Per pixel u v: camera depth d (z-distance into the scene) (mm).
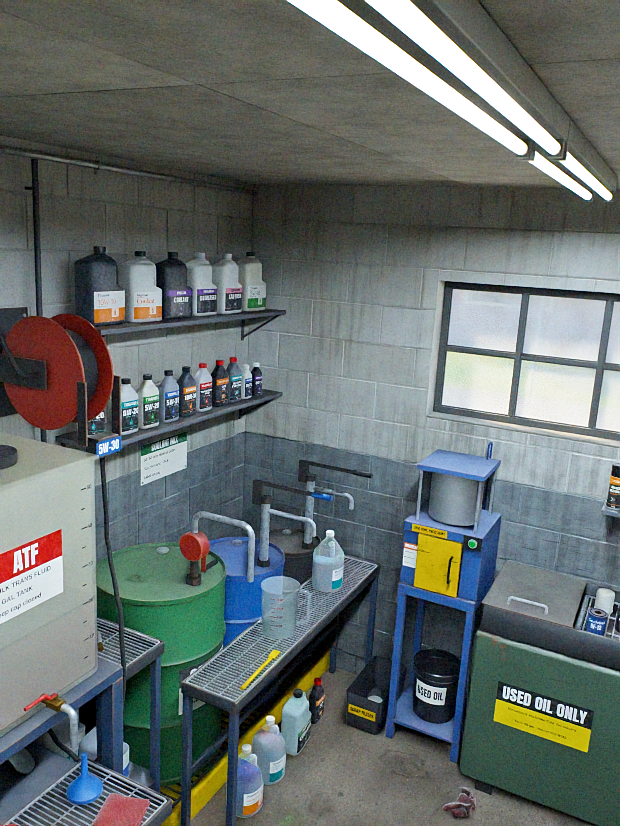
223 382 3556
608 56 1122
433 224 3487
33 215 2586
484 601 3149
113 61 1332
